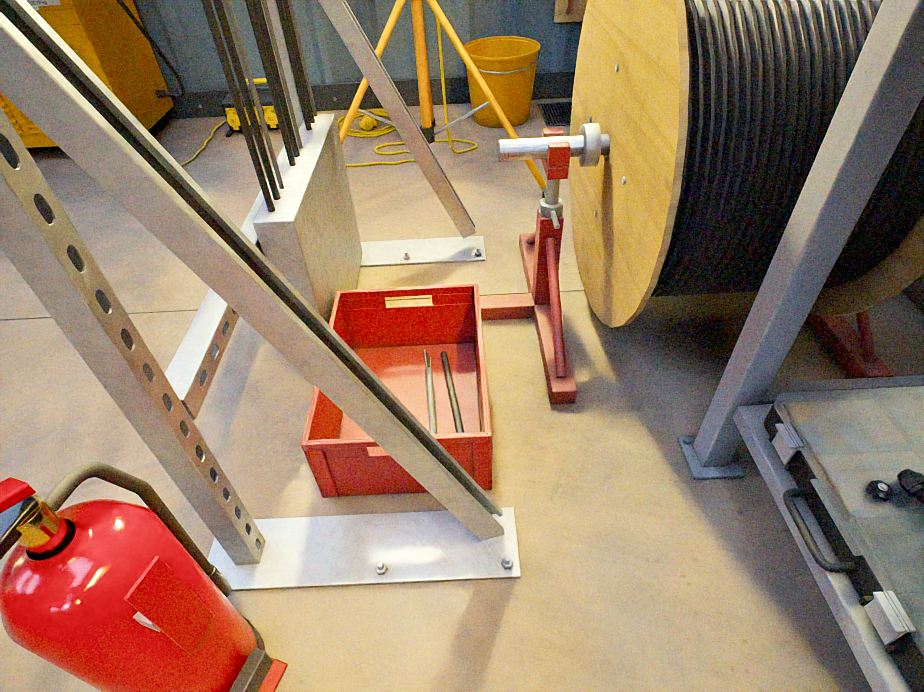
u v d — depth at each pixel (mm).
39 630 461
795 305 704
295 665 760
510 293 1368
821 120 752
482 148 2027
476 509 766
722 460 946
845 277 953
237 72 798
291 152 1026
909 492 640
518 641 771
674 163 714
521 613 798
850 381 867
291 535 897
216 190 1865
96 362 547
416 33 1578
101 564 481
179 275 1491
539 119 2214
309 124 1166
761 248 863
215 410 1119
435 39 2227
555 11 2144
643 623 781
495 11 2164
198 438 688
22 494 435
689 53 738
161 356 1249
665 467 972
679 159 711
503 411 1084
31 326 1352
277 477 992
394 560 858
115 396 582
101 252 1598
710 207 801
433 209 1701
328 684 741
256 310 506
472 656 759
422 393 1113
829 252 648
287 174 1015
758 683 720
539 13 2173
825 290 1048
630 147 890
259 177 868
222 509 747
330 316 1103
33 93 369
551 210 1094
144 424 616
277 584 838
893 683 561
